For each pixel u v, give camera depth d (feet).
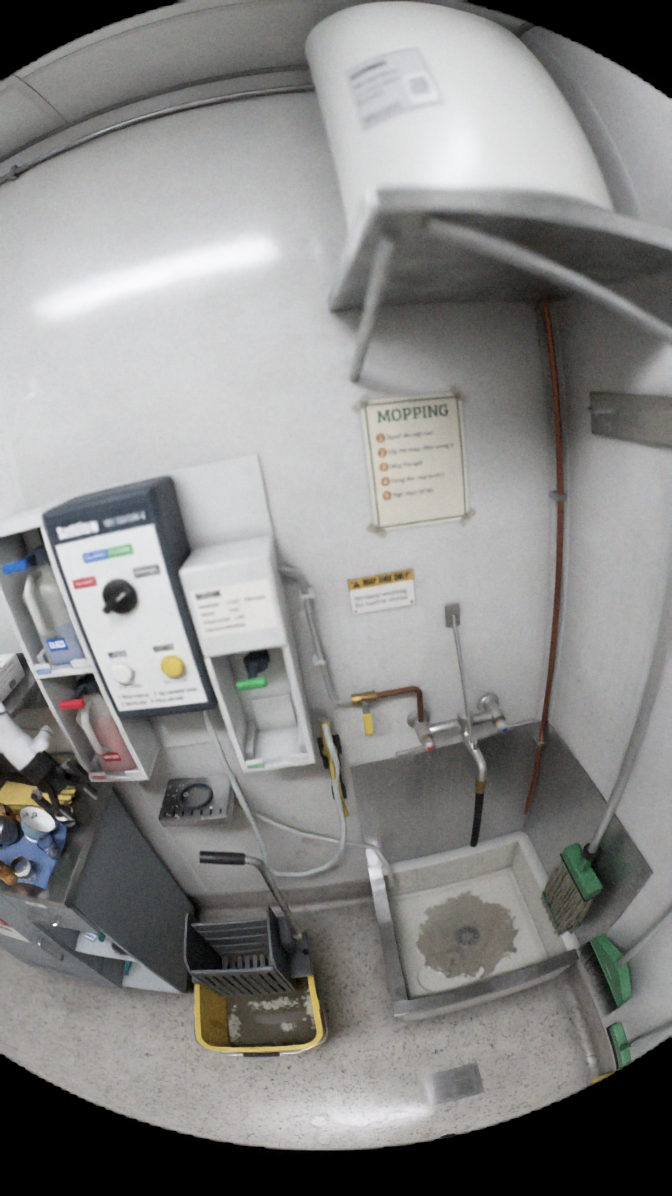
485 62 0.810
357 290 2.098
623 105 0.843
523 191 1.111
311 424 2.856
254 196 2.268
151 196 2.187
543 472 3.072
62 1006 2.886
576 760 3.328
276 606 2.749
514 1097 1.359
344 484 3.011
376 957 3.941
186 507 2.950
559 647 3.561
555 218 1.077
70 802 3.319
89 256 2.298
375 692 3.622
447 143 1.094
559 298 2.413
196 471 2.872
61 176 1.989
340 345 2.687
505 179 1.097
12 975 3.110
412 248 1.465
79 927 2.523
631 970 1.880
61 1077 1.326
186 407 2.751
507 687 3.731
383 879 4.331
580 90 1.034
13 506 2.857
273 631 2.806
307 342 2.666
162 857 4.308
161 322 2.536
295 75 1.831
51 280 2.320
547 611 3.490
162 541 2.525
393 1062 2.462
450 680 3.643
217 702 2.994
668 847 1.950
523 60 0.779
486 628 3.493
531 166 1.049
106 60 1.035
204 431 2.817
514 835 4.507
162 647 2.756
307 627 3.365
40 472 2.796
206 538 3.036
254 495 2.959
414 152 1.175
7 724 2.315
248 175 2.200
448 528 3.173
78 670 2.816
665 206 1.177
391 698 3.658
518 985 2.772
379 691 3.622
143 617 2.674
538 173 1.059
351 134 1.314
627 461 2.296
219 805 3.464
